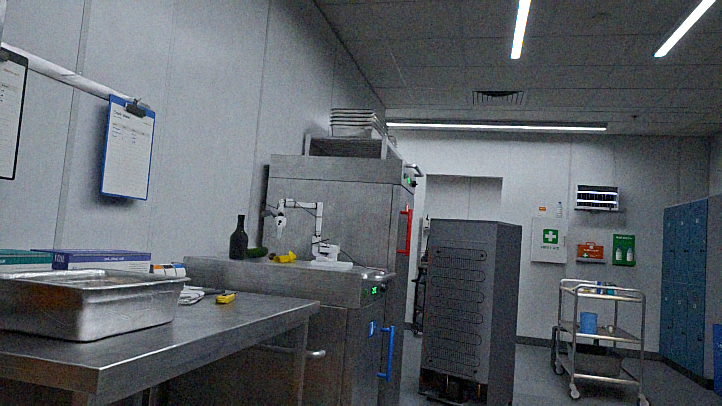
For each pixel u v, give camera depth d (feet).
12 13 4.246
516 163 21.510
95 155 5.232
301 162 8.885
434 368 11.985
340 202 8.644
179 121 6.610
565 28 11.503
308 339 6.081
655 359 19.566
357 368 6.097
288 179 8.914
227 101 7.782
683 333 17.106
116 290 3.022
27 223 4.504
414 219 22.328
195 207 7.098
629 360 19.207
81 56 4.972
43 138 4.611
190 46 6.749
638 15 10.635
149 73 5.976
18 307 2.955
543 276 20.828
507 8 10.785
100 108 5.260
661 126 18.931
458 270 11.880
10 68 4.100
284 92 9.905
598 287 13.284
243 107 8.298
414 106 18.905
